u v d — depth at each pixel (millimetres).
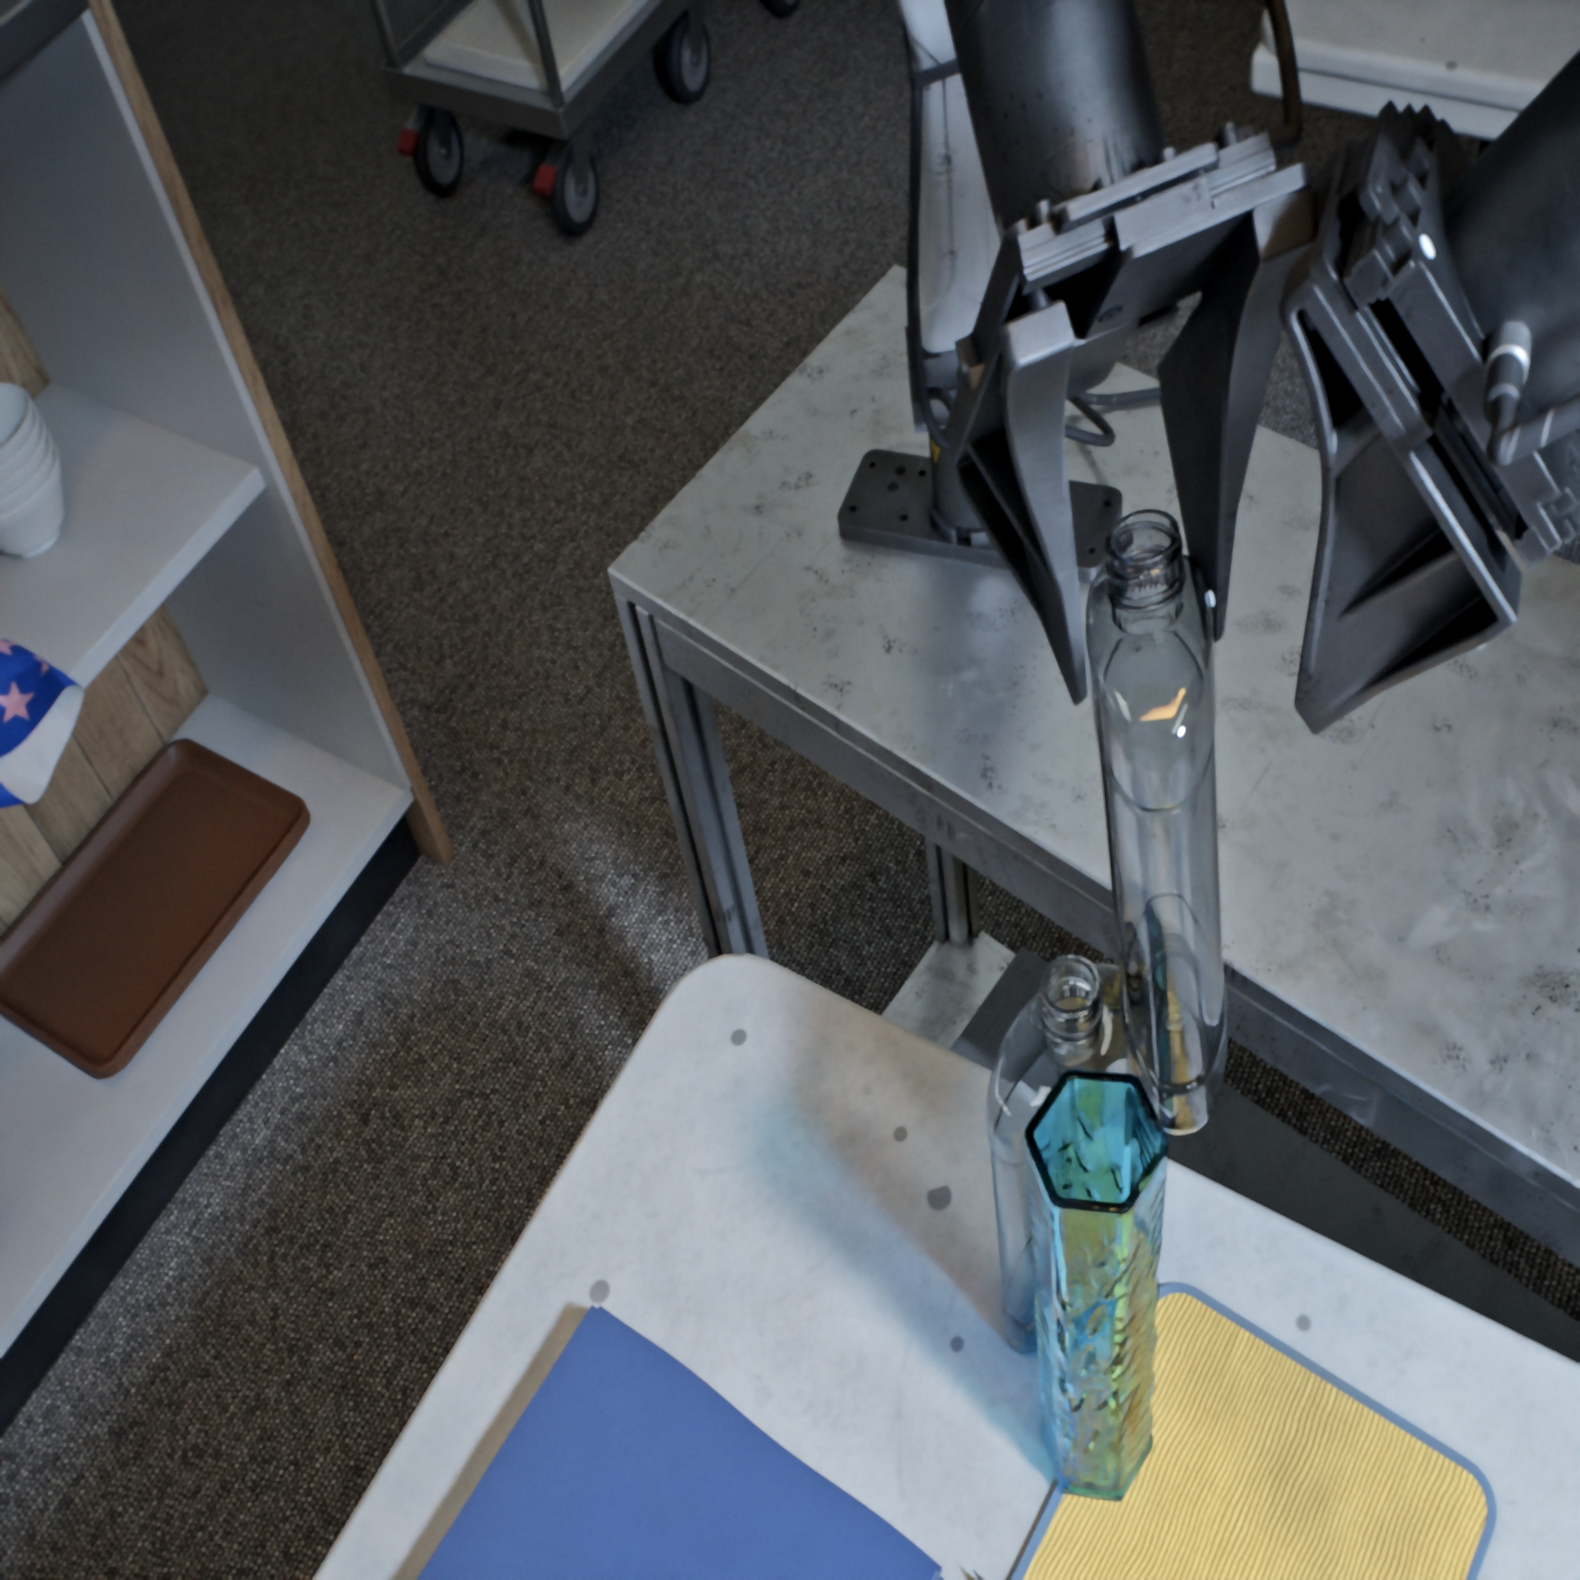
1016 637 963
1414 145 398
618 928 1923
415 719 2161
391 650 2241
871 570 1012
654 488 2346
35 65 1379
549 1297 786
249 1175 1810
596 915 1938
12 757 1444
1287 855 851
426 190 2816
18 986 1816
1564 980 788
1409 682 902
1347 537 438
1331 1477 684
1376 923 821
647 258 2661
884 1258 772
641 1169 817
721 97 2899
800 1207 793
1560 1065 764
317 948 1907
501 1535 699
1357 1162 1628
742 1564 677
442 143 2789
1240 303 434
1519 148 375
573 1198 813
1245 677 921
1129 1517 687
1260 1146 1356
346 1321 1695
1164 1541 679
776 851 1951
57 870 1924
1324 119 2597
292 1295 1721
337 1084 1860
